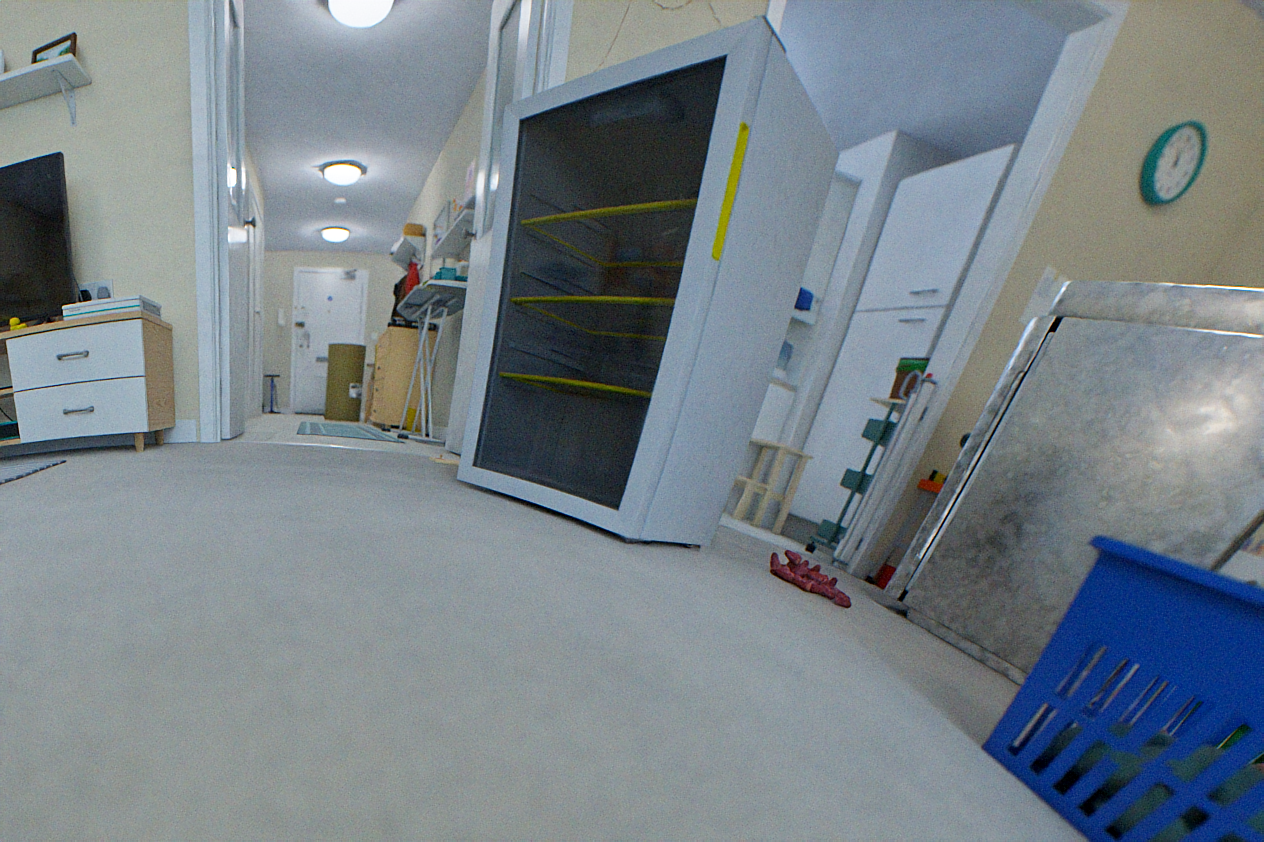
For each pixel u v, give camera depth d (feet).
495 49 2.403
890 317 2.883
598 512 2.409
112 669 1.072
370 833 0.703
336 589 1.421
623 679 1.056
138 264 4.286
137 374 4.256
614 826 0.690
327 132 6.522
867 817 0.659
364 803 0.748
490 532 2.159
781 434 5.554
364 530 2.006
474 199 4.783
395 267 14.790
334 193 9.632
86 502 2.628
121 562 1.662
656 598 1.605
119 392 4.413
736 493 6.686
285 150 7.463
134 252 4.186
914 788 0.720
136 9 2.169
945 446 2.446
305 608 1.305
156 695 0.986
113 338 4.019
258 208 9.461
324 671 1.045
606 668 1.096
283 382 19.464
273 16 3.347
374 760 0.823
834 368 4.160
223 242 4.169
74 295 4.172
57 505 2.628
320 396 19.581
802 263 1.197
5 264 3.933
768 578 2.394
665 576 1.909
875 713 1.011
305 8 3.143
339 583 1.462
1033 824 0.570
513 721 0.907
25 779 0.812
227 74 2.795
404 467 4.105
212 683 1.013
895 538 3.358
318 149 7.293
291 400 19.948
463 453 3.193
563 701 0.967
